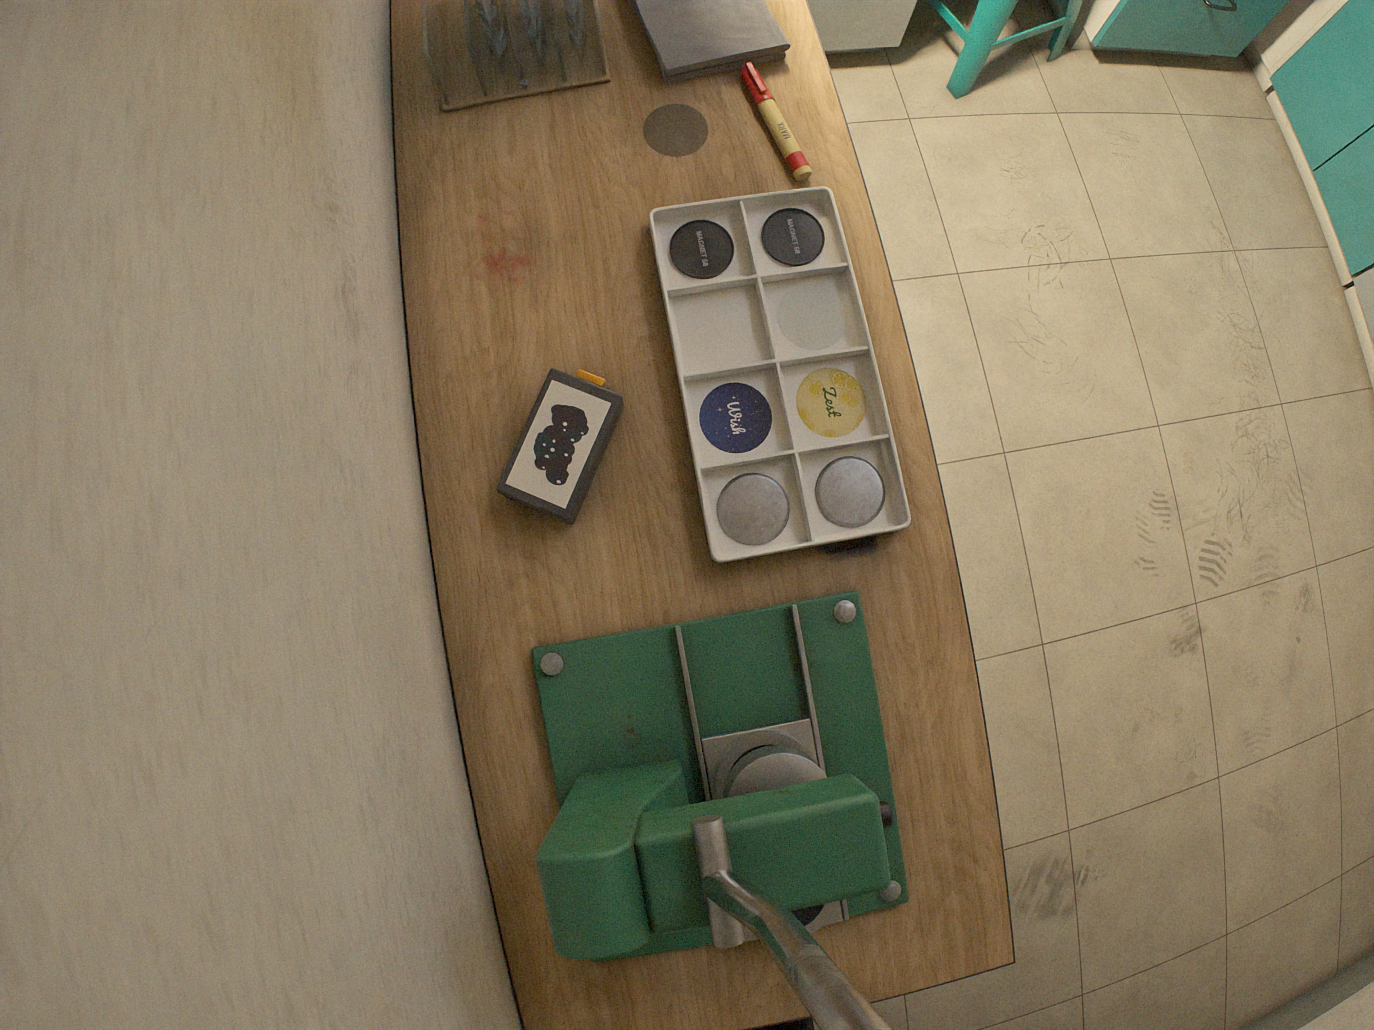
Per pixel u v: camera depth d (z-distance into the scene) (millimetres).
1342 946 1400
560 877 365
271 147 399
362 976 336
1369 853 1435
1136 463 1564
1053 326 1604
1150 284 1624
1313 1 1368
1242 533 1545
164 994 194
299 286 428
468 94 679
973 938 586
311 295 446
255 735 301
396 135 679
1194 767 1473
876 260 665
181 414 286
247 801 282
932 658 619
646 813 433
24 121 187
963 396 1579
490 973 537
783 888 380
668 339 653
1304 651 1509
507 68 683
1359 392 1600
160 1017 187
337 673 402
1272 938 1411
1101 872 1443
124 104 249
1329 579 1532
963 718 612
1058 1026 1393
